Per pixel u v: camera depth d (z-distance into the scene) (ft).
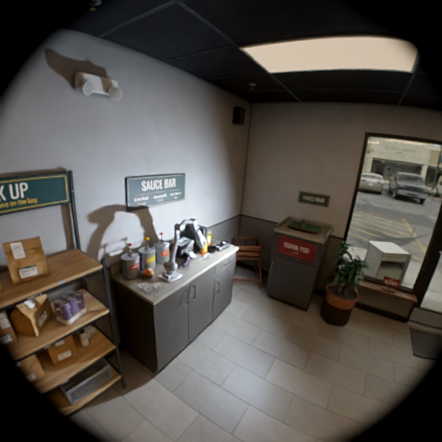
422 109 7.336
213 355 7.366
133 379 6.184
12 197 3.793
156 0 3.168
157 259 7.165
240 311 9.666
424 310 8.820
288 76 6.652
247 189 12.149
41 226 4.484
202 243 7.428
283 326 8.931
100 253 5.892
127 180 6.086
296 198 10.825
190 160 8.160
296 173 10.573
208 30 4.235
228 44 4.843
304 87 7.574
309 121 9.754
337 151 9.412
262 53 5.102
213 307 8.360
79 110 4.618
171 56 5.720
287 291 9.953
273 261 10.019
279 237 9.622
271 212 11.679
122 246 6.466
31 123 3.871
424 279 8.501
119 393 5.682
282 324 9.041
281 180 11.036
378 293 9.617
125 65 5.228
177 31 4.315
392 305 9.359
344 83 6.555
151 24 4.007
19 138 3.752
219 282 8.327
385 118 8.145
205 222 9.865
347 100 8.448
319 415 5.432
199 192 9.029
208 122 8.542
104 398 5.449
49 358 4.558
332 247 10.379
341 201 9.758
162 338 6.091
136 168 6.302
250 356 7.425
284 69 6.007
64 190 4.656
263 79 7.204
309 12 3.243
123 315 6.531
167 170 7.322
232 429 5.067
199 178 8.834
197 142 8.267
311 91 7.955
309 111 9.655
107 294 4.849
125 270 6.164
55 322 4.304
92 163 5.189
